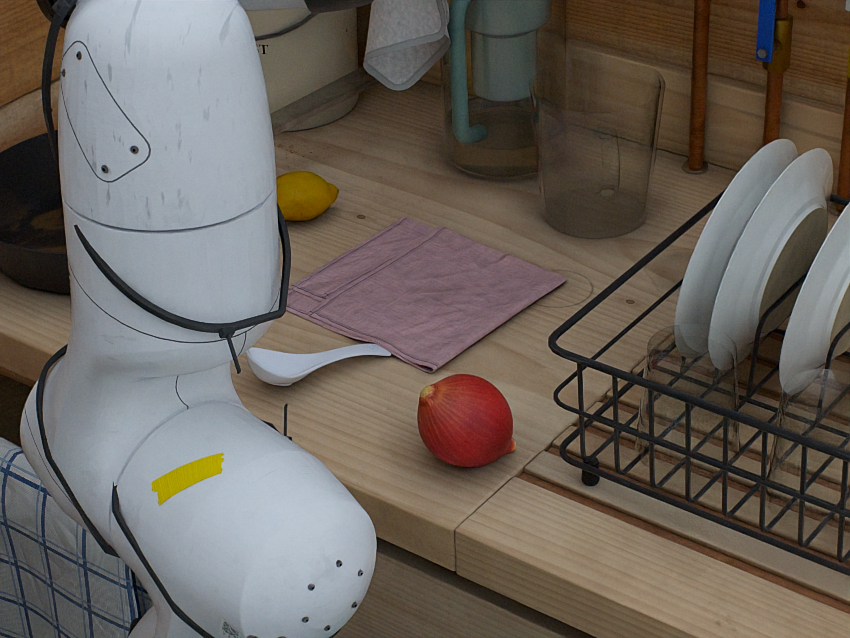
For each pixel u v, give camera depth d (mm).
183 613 989
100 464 1015
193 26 877
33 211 1800
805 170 1407
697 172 1819
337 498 973
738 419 1266
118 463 1010
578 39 1886
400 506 1398
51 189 1826
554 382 1527
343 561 965
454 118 1734
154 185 893
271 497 961
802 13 1721
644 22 1834
